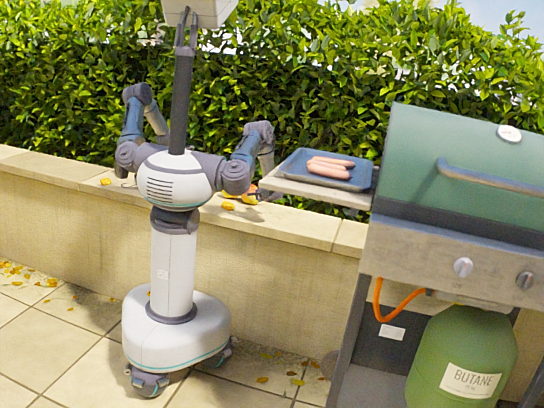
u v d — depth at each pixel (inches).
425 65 67.22
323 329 69.01
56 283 80.37
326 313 68.01
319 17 73.17
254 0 74.39
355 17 73.07
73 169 78.46
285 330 71.01
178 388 60.86
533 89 65.53
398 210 38.77
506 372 43.76
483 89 66.18
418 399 48.63
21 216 80.78
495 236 36.89
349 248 62.57
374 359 62.40
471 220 37.14
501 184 33.93
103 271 78.32
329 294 66.89
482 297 36.75
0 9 90.36
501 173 36.09
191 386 61.65
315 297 67.70
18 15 89.03
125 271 76.75
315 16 77.50
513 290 35.74
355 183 44.83
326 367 65.34
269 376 65.97
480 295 36.75
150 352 53.92
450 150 37.47
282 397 61.66
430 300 62.66
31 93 91.04
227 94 78.97
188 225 54.55
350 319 43.45
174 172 50.46
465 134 38.36
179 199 50.92
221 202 72.05
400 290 63.52
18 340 63.49
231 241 68.84
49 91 89.40
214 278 71.77
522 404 41.29
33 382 55.93
